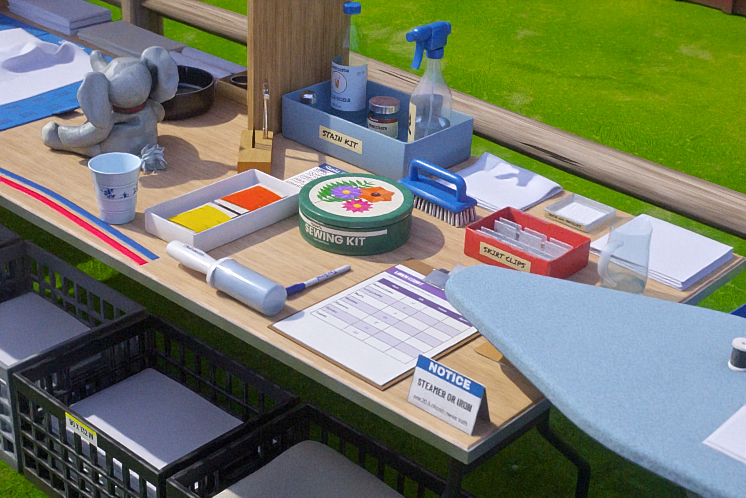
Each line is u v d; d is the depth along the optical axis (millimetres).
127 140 2312
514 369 1752
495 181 2305
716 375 1542
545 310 1667
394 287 1940
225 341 3213
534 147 2520
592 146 2464
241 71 2729
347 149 2354
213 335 3225
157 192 2220
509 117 2573
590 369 1542
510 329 1620
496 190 2269
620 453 1424
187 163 2338
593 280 1999
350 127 2329
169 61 2294
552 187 2272
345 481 2364
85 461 2474
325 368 1738
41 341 2865
